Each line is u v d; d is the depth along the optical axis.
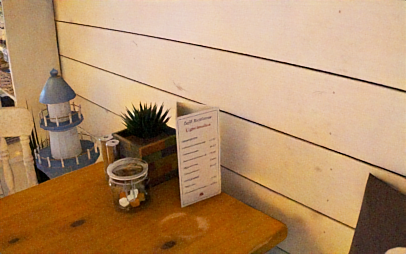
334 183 0.799
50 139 1.453
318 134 0.798
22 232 0.809
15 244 0.770
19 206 0.903
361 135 0.722
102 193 0.959
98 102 1.524
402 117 0.650
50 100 1.366
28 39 1.592
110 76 1.393
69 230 0.821
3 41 1.646
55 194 0.955
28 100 1.664
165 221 0.852
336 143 0.770
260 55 0.855
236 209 0.887
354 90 0.709
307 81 0.783
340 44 0.704
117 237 0.801
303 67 0.788
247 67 0.894
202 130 0.867
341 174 0.780
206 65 0.996
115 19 1.265
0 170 1.651
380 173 0.711
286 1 0.765
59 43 1.679
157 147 0.959
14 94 1.630
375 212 0.658
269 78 0.855
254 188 0.987
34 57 1.632
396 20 0.610
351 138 0.741
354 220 0.783
